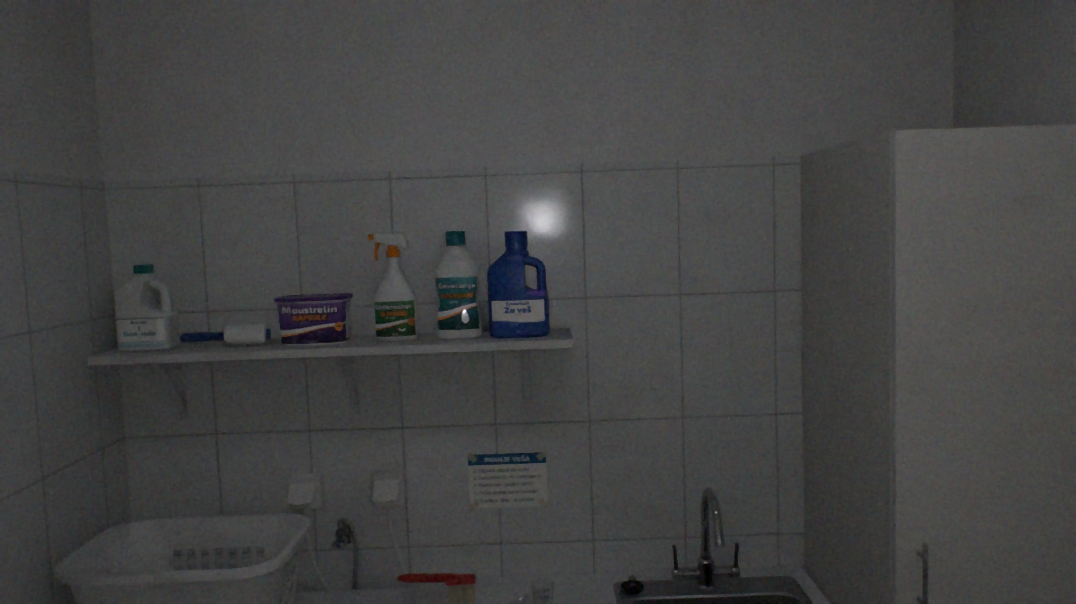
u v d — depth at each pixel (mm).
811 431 2110
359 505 2198
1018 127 1560
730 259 2143
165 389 2172
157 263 2144
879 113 2117
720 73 2109
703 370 2168
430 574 2069
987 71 1951
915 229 1576
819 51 2104
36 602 1782
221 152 2126
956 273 1583
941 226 1576
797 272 2146
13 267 1745
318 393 2173
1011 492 1619
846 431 1866
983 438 1610
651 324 2157
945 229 1576
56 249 1903
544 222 2135
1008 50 1862
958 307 1589
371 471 2191
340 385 2171
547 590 2113
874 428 1707
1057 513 1623
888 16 2097
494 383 2171
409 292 2019
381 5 2095
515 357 2165
